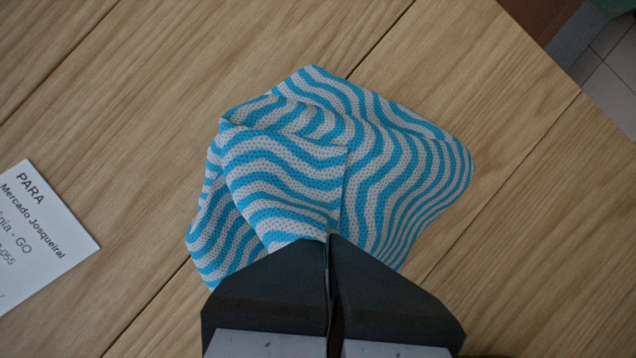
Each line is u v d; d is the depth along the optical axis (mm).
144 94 171
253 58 177
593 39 1143
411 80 188
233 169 118
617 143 205
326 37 181
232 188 119
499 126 195
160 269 175
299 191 125
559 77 199
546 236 202
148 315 176
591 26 1125
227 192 158
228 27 175
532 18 1099
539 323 204
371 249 140
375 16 184
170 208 175
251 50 177
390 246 161
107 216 171
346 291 61
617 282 209
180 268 185
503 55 194
